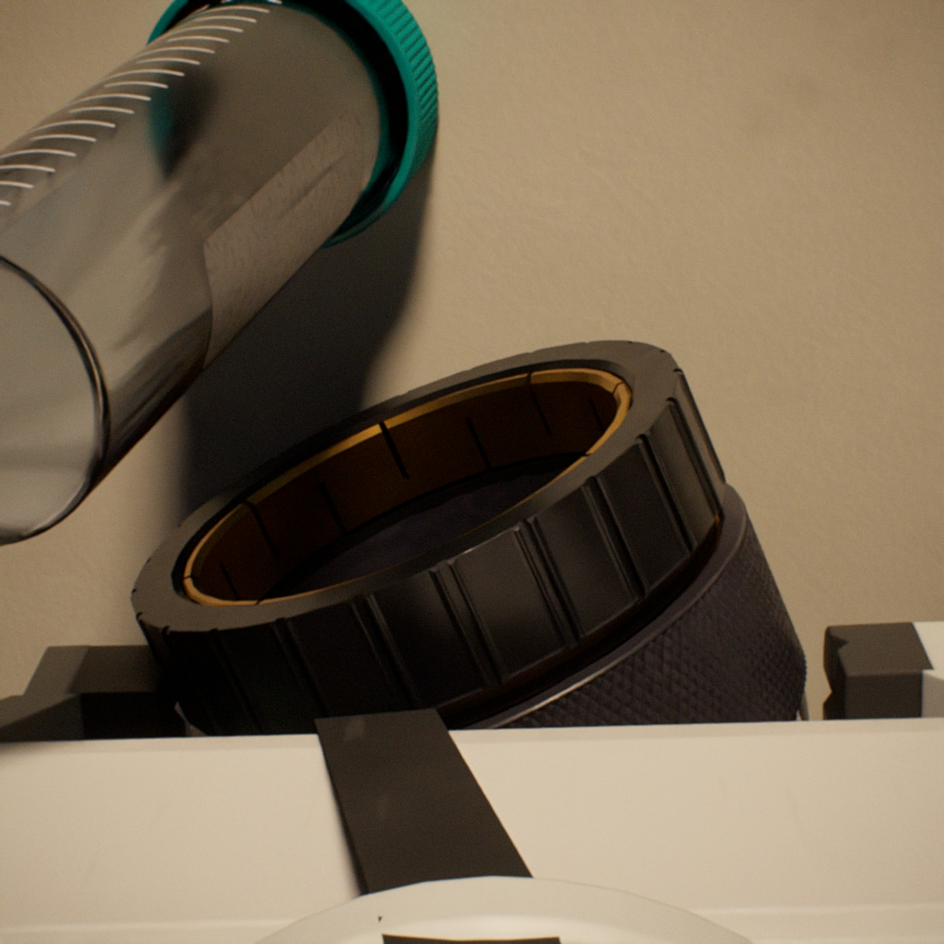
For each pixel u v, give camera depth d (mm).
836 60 266
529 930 152
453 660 233
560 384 276
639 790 200
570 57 274
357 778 193
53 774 207
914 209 271
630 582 238
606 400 268
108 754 211
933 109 266
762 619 254
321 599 235
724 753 207
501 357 291
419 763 197
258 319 297
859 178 271
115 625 321
